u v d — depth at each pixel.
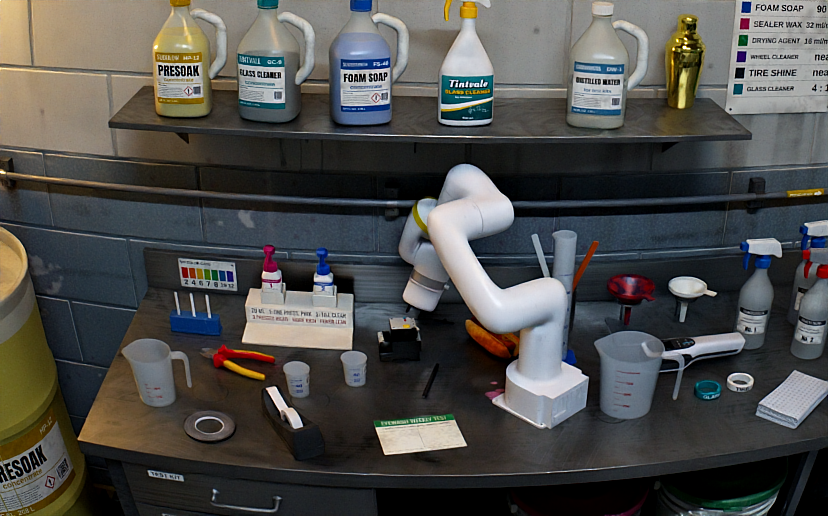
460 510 1.714
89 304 1.809
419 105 1.771
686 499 1.617
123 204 1.781
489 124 1.676
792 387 1.535
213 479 1.242
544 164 1.913
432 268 1.725
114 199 1.776
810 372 1.634
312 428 1.292
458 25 1.830
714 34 1.920
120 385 1.386
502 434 1.424
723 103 1.953
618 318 1.874
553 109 1.799
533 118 1.730
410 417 1.454
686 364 1.651
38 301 1.785
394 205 1.825
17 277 1.524
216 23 1.586
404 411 1.471
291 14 1.597
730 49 1.932
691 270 1.993
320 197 1.808
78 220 1.769
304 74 1.610
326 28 1.788
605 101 1.668
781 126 1.988
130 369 1.449
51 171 1.740
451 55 1.638
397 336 1.637
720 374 1.644
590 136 1.636
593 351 1.737
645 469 1.346
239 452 1.267
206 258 1.808
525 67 1.867
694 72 1.819
